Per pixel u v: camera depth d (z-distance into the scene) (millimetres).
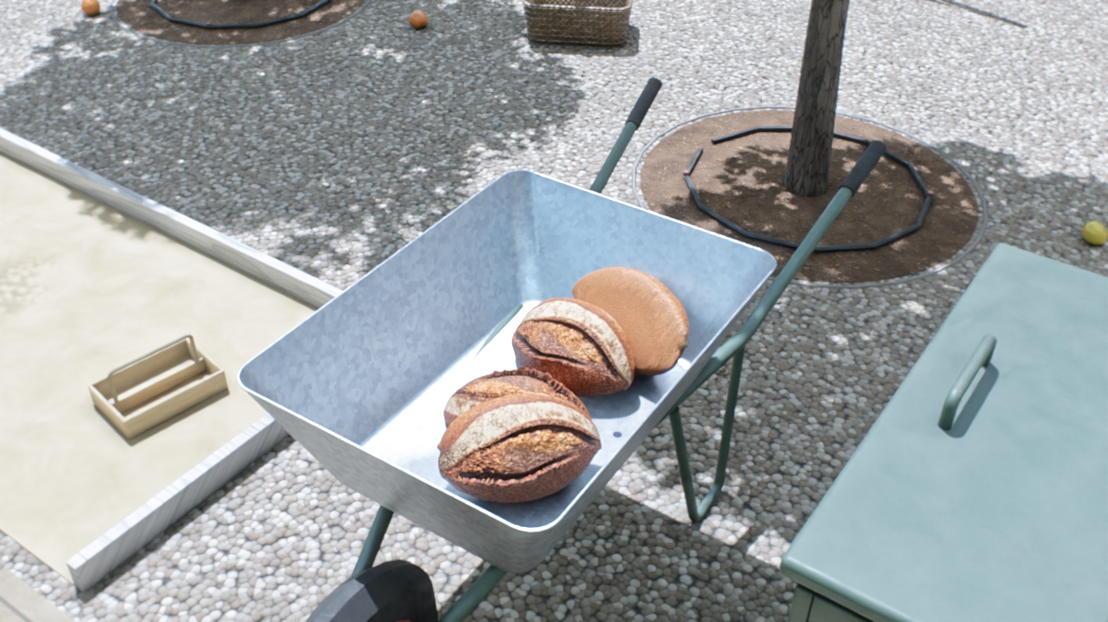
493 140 3517
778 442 2427
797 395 2553
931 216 3181
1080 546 1122
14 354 2632
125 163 3371
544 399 1784
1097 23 4344
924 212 3169
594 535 2207
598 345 1940
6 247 2994
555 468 1739
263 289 2855
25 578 2104
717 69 3961
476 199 2102
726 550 2180
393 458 1868
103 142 3475
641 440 1851
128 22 4231
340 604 1612
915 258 3007
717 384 2580
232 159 3399
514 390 1863
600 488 1750
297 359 1777
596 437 1810
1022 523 1146
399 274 1949
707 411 2505
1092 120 3679
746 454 2396
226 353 2645
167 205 3181
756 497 2295
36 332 2701
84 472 2325
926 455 1225
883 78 3918
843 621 1110
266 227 3094
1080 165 3434
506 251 2177
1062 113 3717
